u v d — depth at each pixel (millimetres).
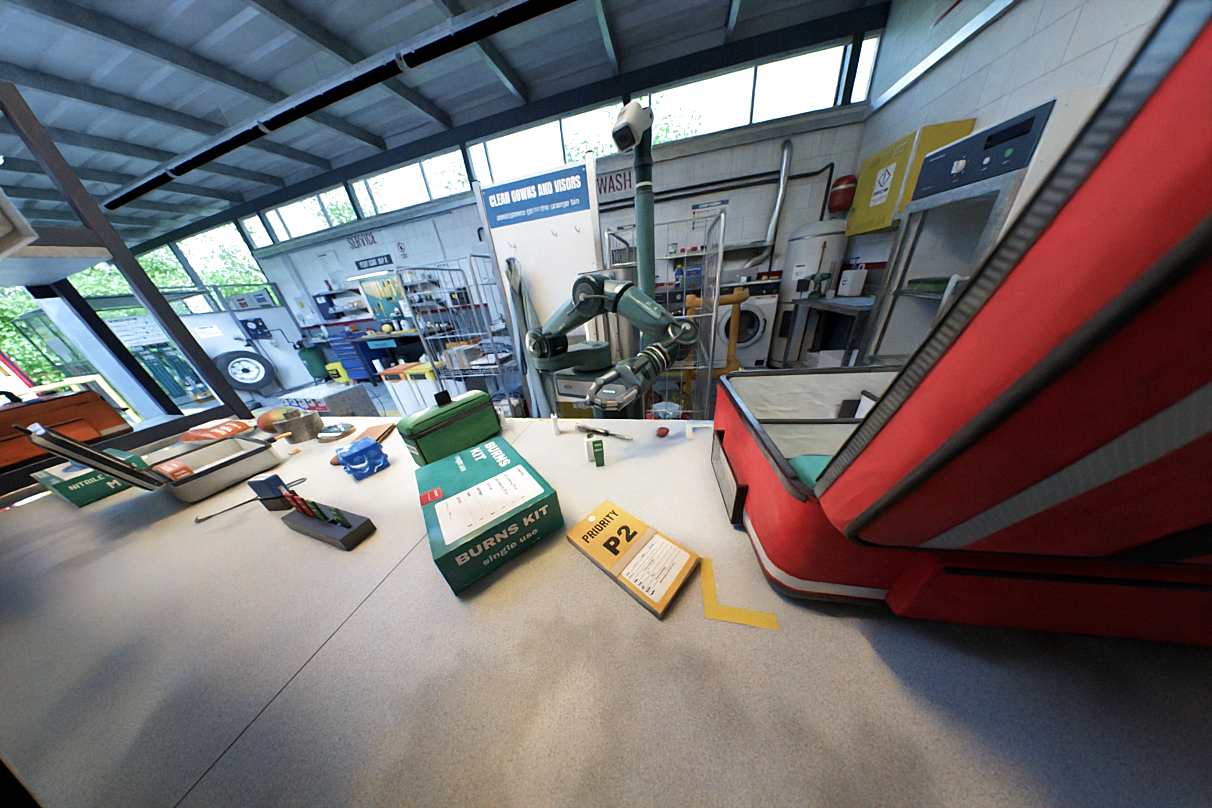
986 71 1518
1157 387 71
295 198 4227
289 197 4220
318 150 3607
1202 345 62
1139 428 80
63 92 2018
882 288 1635
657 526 382
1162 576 166
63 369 4897
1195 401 72
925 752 183
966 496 116
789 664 234
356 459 552
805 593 257
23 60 1807
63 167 688
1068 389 79
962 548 152
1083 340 70
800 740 195
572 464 539
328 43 2084
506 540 342
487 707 230
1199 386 69
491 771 198
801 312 2959
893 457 128
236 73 2285
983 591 197
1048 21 1232
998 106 1470
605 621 281
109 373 2222
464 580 321
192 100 2488
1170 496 101
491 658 262
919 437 115
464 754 207
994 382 89
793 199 2937
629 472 497
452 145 3419
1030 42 1308
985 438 99
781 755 190
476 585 331
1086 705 191
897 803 167
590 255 1587
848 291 2465
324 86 2174
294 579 365
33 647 311
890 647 236
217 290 4380
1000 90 1455
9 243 137
